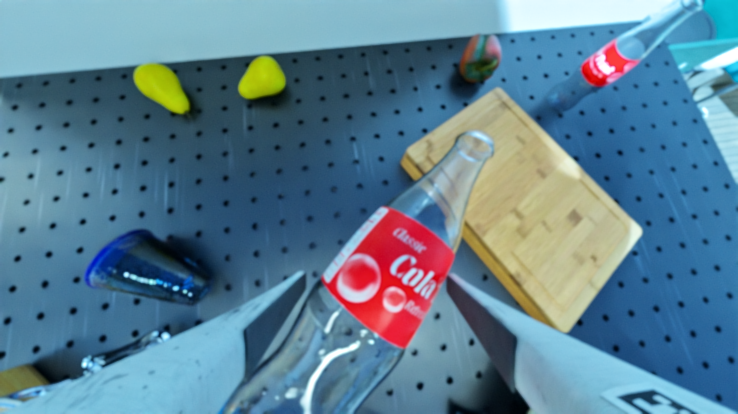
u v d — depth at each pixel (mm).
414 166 420
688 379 393
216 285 397
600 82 405
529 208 413
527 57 523
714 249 443
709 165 482
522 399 377
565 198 429
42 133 443
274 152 452
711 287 428
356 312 98
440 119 481
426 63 510
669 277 434
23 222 407
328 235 422
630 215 452
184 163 441
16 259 397
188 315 385
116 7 378
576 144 481
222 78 483
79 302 383
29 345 367
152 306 386
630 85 517
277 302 88
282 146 455
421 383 387
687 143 491
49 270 392
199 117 462
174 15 402
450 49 520
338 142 462
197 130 456
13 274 389
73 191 422
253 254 411
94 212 415
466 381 380
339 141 462
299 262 410
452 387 377
